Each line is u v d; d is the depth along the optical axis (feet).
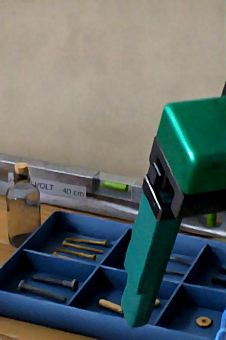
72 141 4.392
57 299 3.565
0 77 4.420
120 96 4.197
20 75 4.370
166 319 3.414
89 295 3.581
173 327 3.430
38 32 4.243
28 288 3.600
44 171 4.178
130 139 4.261
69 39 4.192
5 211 4.195
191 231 3.999
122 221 4.115
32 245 3.817
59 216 3.983
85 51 4.182
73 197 4.169
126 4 4.014
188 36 3.954
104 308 3.534
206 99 1.846
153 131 4.196
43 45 4.259
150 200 1.903
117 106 4.223
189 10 3.908
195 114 1.814
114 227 3.905
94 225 3.937
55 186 4.185
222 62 3.937
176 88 4.069
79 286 3.662
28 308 3.441
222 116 1.821
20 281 3.693
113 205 4.104
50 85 4.325
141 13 4.002
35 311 3.435
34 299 3.417
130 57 4.103
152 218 1.917
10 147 4.552
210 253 3.787
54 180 4.175
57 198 4.207
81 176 4.111
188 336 3.232
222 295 3.481
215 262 3.793
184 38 3.965
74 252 3.841
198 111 1.820
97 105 4.263
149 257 1.976
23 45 4.302
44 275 3.729
